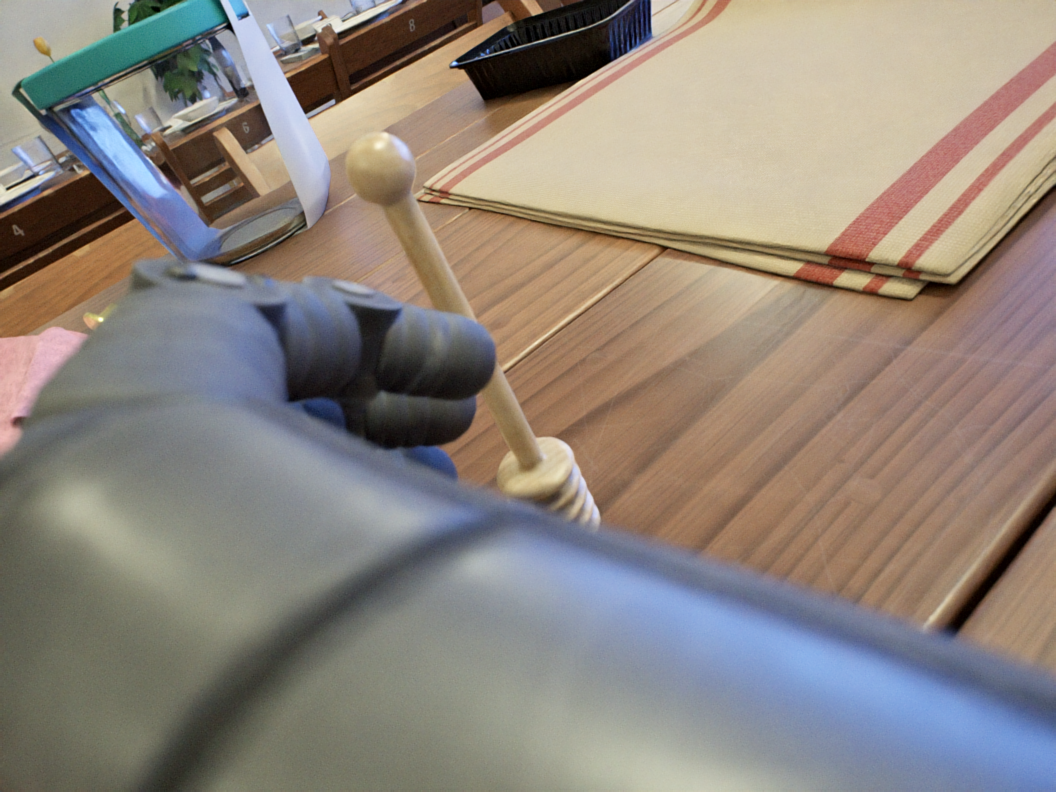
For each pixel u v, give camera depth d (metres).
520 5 0.864
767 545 0.154
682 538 0.164
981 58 0.291
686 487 0.175
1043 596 0.124
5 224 1.321
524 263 0.316
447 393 0.089
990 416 0.158
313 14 3.411
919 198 0.222
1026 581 0.128
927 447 0.158
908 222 0.215
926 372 0.176
